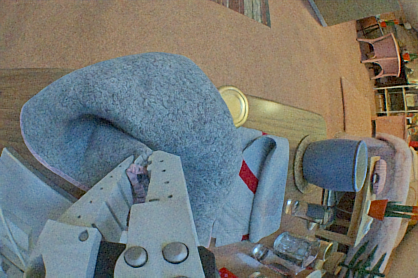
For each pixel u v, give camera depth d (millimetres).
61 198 118
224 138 136
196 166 153
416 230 1390
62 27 475
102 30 569
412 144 1818
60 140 115
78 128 128
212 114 128
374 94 2518
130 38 632
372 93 2415
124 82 106
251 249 248
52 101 92
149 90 113
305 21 1273
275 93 1026
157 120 117
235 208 222
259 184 227
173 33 723
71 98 94
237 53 893
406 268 849
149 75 113
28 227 93
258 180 233
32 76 113
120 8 595
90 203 69
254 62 949
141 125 113
